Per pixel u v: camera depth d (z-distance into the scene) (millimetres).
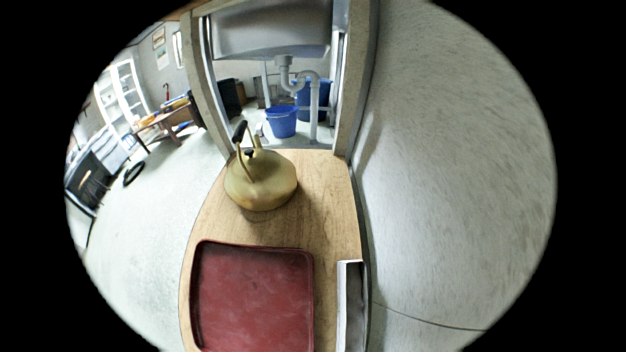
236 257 234
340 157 457
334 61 797
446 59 54
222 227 282
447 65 60
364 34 128
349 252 254
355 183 493
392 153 247
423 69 103
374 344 106
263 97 1374
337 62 566
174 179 639
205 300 152
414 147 178
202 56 162
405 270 162
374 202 329
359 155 453
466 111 71
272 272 220
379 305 186
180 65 815
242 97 1427
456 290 58
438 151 129
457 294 53
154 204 504
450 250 94
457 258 80
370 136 353
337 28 322
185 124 946
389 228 245
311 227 293
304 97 878
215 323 115
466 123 77
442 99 98
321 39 190
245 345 87
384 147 279
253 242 264
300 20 131
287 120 767
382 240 264
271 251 249
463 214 90
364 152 406
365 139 392
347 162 582
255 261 232
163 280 255
